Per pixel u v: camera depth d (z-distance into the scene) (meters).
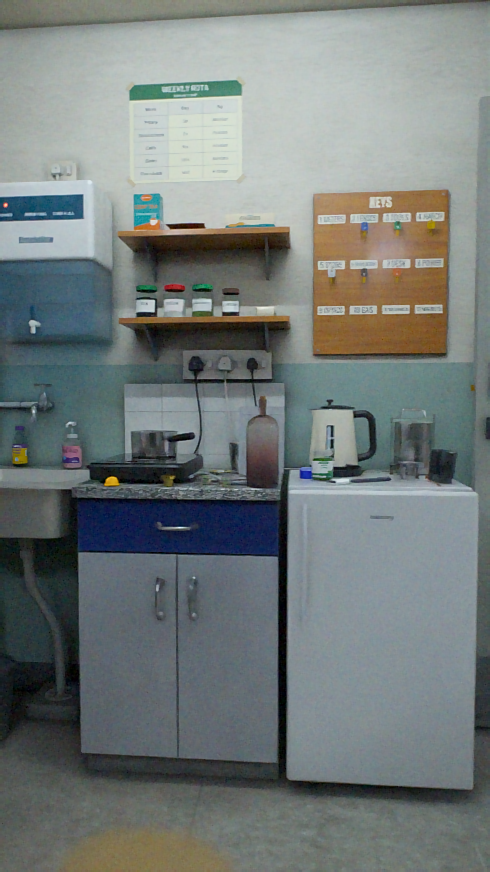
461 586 1.623
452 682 1.638
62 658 2.172
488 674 2.031
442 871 1.420
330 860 1.455
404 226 2.094
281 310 2.163
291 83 2.121
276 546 1.673
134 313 2.212
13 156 2.223
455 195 2.090
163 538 1.701
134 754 1.741
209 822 1.587
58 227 1.988
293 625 1.670
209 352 2.154
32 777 1.779
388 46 2.085
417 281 2.100
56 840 1.522
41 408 2.158
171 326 2.088
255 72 2.130
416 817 1.606
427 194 2.082
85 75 2.184
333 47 2.102
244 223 1.994
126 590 1.718
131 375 2.225
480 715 2.040
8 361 2.264
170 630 1.712
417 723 1.652
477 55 2.061
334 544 1.648
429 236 2.088
